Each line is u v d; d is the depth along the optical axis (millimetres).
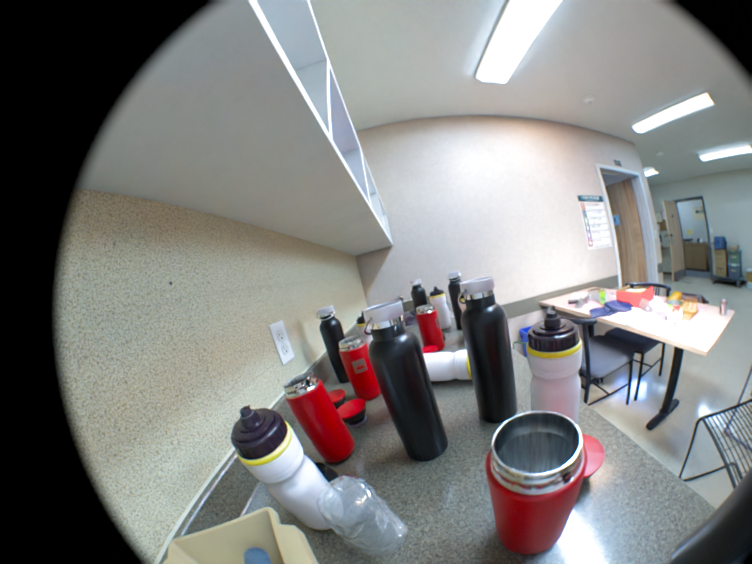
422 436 287
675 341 630
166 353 150
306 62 191
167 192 123
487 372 331
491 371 329
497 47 648
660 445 746
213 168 165
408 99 1185
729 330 1138
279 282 552
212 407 221
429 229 1685
